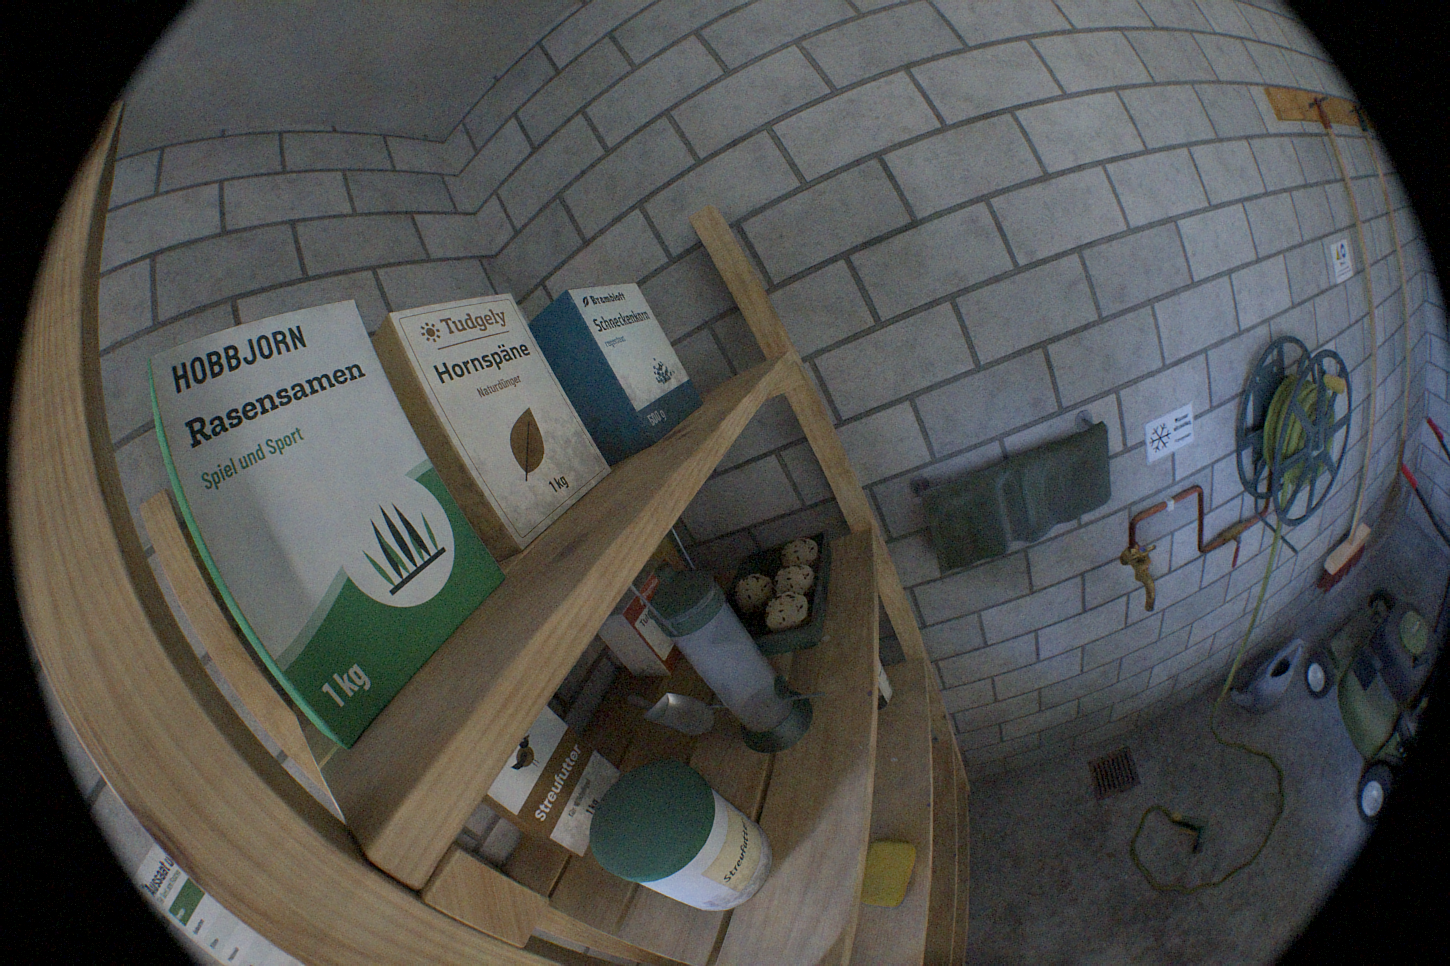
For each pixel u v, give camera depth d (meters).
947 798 0.738
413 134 0.523
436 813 0.063
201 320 0.186
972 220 0.497
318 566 0.109
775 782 0.342
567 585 0.142
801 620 0.504
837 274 0.592
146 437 0.119
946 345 0.594
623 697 0.580
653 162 0.570
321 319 0.131
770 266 0.612
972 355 0.588
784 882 0.237
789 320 0.643
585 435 0.333
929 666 0.805
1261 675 0.471
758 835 0.269
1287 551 0.447
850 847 0.246
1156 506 0.564
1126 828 0.562
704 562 0.899
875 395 0.660
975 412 0.624
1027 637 0.779
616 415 0.364
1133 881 0.398
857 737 0.349
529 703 0.102
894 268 0.565
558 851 0.333
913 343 0.607
